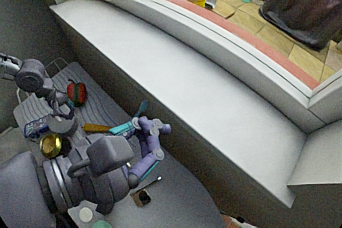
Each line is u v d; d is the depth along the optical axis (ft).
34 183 0.221
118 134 0.436
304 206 0.776
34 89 0.963
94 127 1.631
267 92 0.998
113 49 1.213
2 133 2.400
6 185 0.190
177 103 1.008
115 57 1.172
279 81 0.911
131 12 1.441
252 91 1.078
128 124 0.480
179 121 1.009
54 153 1.226
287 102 0.919
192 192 1.467
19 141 2.325
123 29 1.337
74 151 0.336
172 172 1.553
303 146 0.892
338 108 0.676
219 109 1.001
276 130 0.947
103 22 1.393
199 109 0.995
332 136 0.684
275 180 0.799
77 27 1.364
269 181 0.797
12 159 0.218
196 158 1.715
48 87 1.059
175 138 1.747
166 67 1.139
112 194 0.326
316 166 0.658
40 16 2.026
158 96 1.026
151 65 1.143
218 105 1.014
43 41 2.300
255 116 0.988
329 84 0.713
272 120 0.979
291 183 0.753
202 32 1.079
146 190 1.455
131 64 1.142
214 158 1.318
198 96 1.038
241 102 1.032
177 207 1.395
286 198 0.748
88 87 1.970
